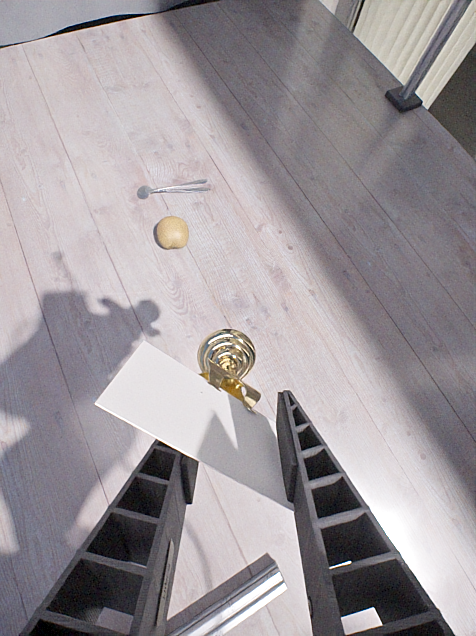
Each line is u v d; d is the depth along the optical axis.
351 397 0.378
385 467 0.353
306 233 0.456
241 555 0.312
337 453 0.354
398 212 0.485
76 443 0.335
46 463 0.326
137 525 0.063
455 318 0.428
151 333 0.385
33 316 0.380
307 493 0.067
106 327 0.383
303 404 0.370
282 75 0.579
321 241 0.454
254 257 0.435
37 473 0.322
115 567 0.053
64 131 0.487
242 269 0.427
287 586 0.306
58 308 0.386
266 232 0.451
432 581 0.316
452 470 0.357
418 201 0.497
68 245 0.418
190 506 0.324
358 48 0.631
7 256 0.405
